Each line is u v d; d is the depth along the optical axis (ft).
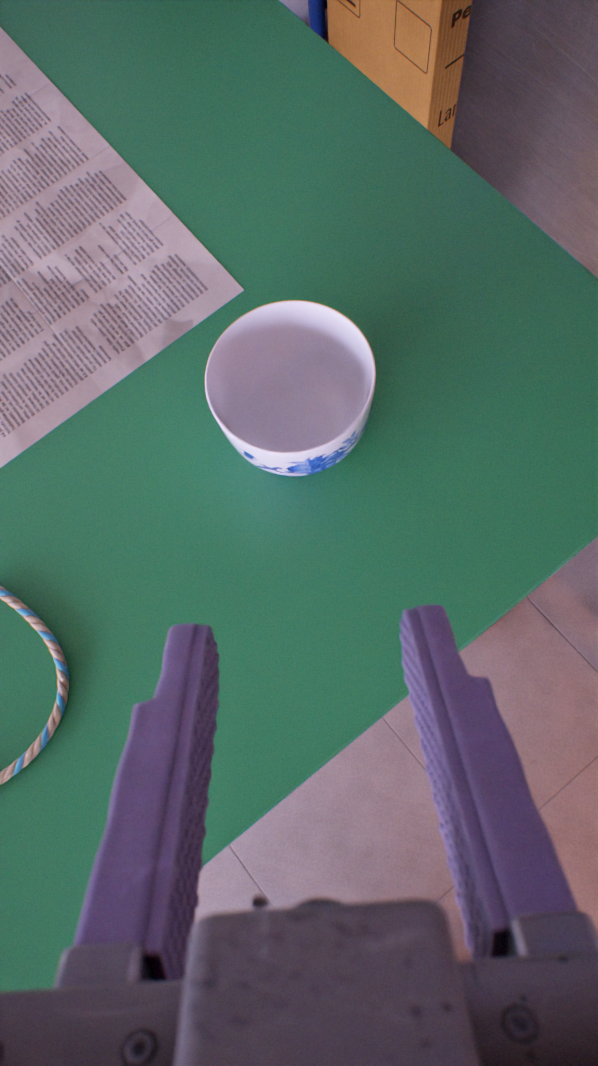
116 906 0.412
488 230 1.419
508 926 0.385
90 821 1.167
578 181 2.254
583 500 1.247
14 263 1.495
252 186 1.499
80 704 1.222
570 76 2.024
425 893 3.432
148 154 1.547
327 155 1.505
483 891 0.405
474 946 0.425
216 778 1.169
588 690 3.630
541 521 1.243
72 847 1.158
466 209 1.437
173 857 0.440
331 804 3.582
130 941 0.392
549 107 2.156
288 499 1.295
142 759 0.509
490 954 0.396
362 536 1.263
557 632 3.724
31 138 1.587
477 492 1.268
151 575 1.277
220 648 1.229
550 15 1.948
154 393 1.380
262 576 1.259
